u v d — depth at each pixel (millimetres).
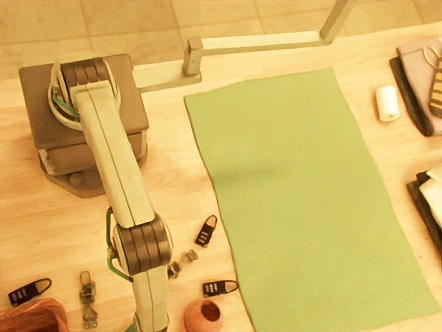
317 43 980
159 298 666
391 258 1154
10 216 1064
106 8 2368
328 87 1299
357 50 1361
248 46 944
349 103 1296
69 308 1015
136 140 987
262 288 1083
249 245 1113
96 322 1011
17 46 2225
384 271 1140
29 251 1044
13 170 1100
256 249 1113
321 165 1214
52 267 1039
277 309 1072
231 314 1057
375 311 1103
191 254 1088
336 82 1308
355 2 885
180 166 1162
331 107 1279
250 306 1064
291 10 2532
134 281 649
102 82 774
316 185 1193
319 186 1193
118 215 623
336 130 1257
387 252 1157
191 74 999
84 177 1069
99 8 2362
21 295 999
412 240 1182
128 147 684
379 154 1254
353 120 1273
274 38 957
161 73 995
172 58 2326
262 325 1054
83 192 1062
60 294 1022
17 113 1150
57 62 862
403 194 1223
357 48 1364
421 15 2635
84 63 780
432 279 1155
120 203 630
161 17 2398
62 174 1059
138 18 2376
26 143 1127
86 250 1061
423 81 1291
